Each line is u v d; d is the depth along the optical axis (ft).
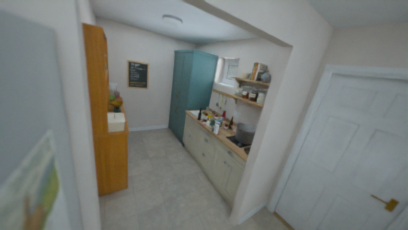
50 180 1.110
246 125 6.888
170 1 4.498
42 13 1.265
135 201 5.901
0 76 0.669
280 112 4.403
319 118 5.019
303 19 3.405
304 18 3.413
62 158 1.399
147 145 9.861
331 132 4.759
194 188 7.026
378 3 2.895
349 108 4.392
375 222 3.996
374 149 3.978
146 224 5.144
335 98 4.640
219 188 7.004
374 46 3.788
